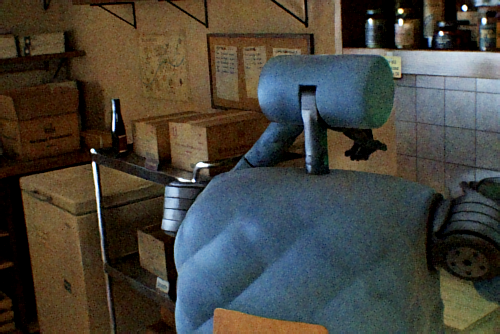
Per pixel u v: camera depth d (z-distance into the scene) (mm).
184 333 1142
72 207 2786
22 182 3210
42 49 3726
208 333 1100
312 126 1146
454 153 2023
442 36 1729
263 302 1041
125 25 3451
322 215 1014
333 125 1154
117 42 3548
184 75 3101
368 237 978
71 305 3001
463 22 1716
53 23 4005
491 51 1595
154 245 2680
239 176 1192
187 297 1113
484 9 1620
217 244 1075
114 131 2672
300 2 2434
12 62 3628
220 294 1082
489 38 1623
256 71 2669
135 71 3453
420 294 1044
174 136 2436
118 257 2874
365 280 981
